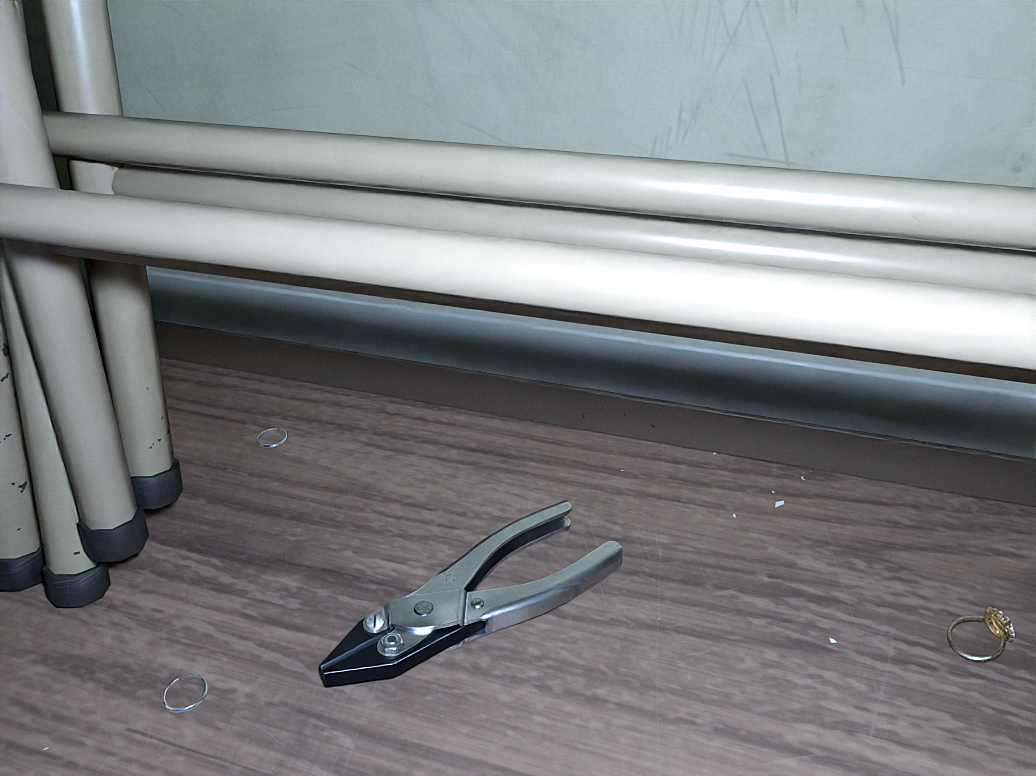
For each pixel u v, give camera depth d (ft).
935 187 0.737
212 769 1.026
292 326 2.134
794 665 1.136
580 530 1.364
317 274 0.701
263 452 1.556
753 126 1.590
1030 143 1.463
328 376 1.722
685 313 0.616
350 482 1.478
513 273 0.643
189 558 1.329
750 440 1.489
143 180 1.038
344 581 1.281
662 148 1.664
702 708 1.083
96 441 1.100
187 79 1.916
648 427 1.542
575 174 0.817
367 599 1.250
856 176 0.760
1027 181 1.495
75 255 0.968
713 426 1.498
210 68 1.884
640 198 0.806
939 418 1.723
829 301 0.583
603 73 1.625
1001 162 1.492
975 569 1.276
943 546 1.318
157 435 1.206
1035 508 1.387
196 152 0.932
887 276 0.817
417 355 2.058
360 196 0.961
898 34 1.439
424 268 0.662
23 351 1.094
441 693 1.110
